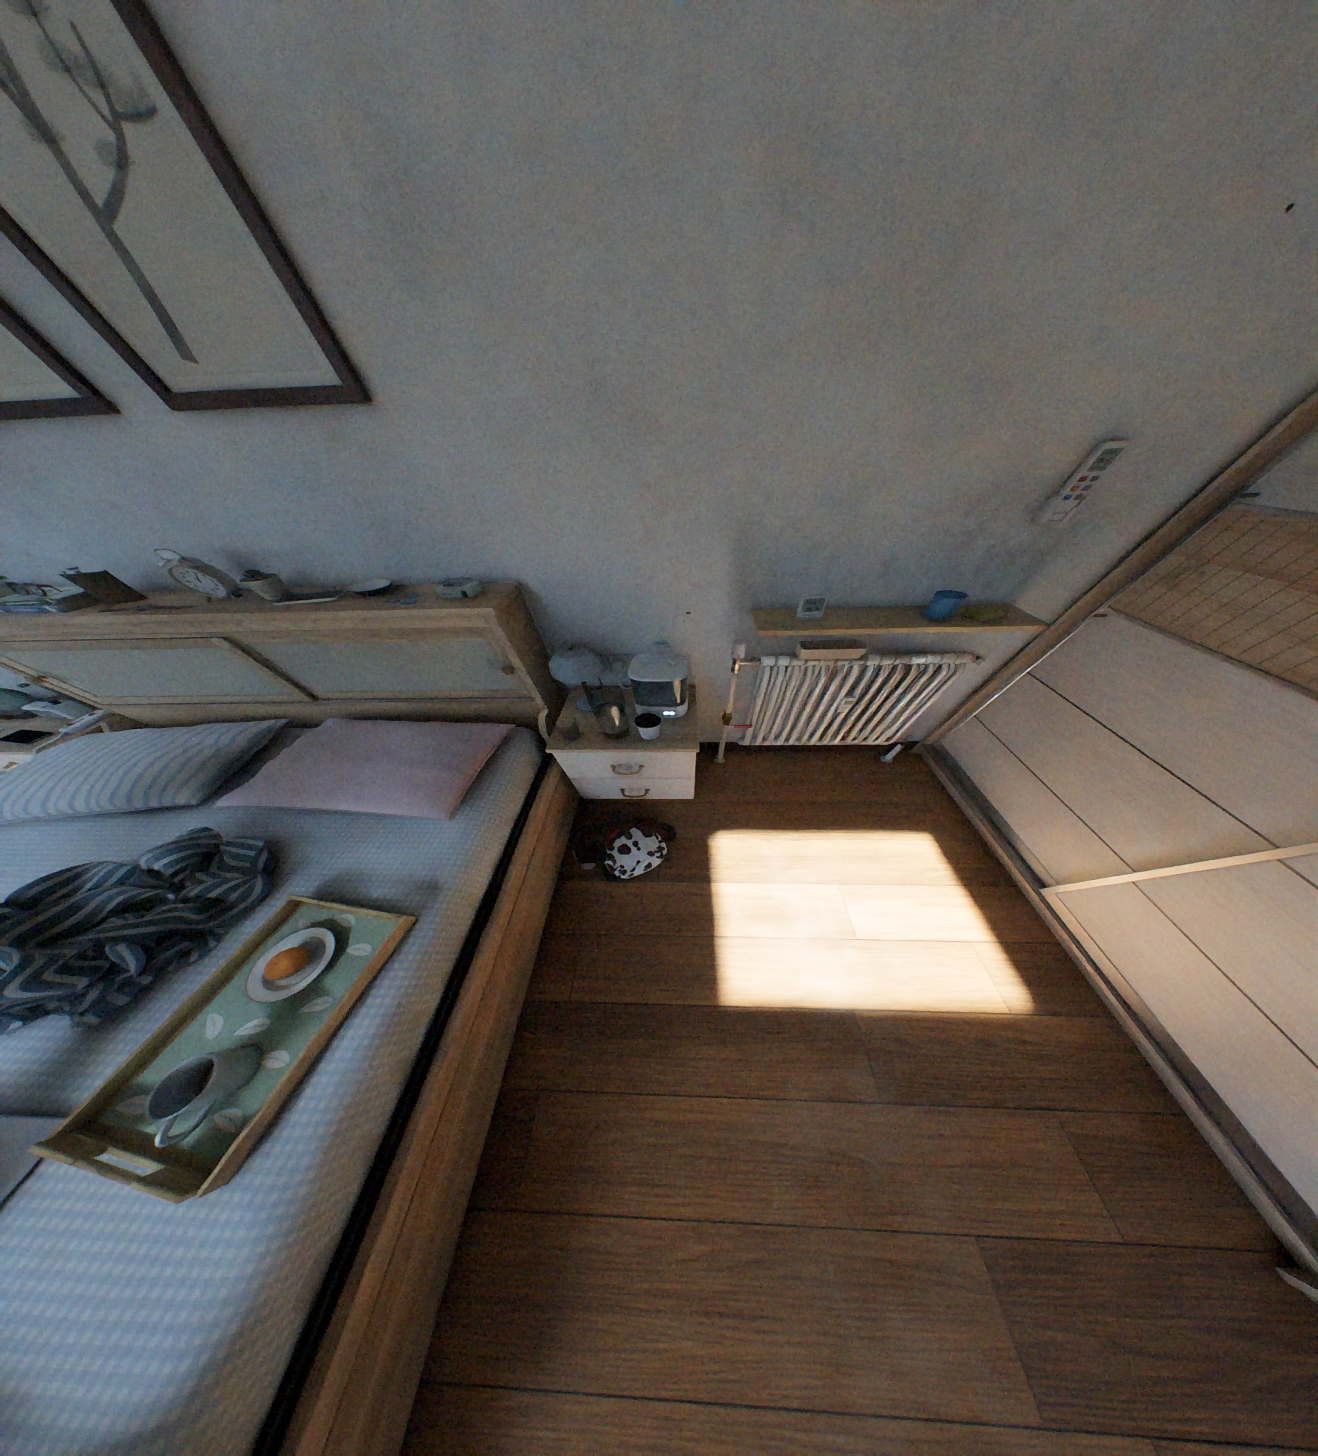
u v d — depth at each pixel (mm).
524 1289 647
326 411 649
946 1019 917
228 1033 578
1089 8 363
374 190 458
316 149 435
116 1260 424
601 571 916
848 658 1040
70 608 874
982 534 818
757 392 617
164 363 592
